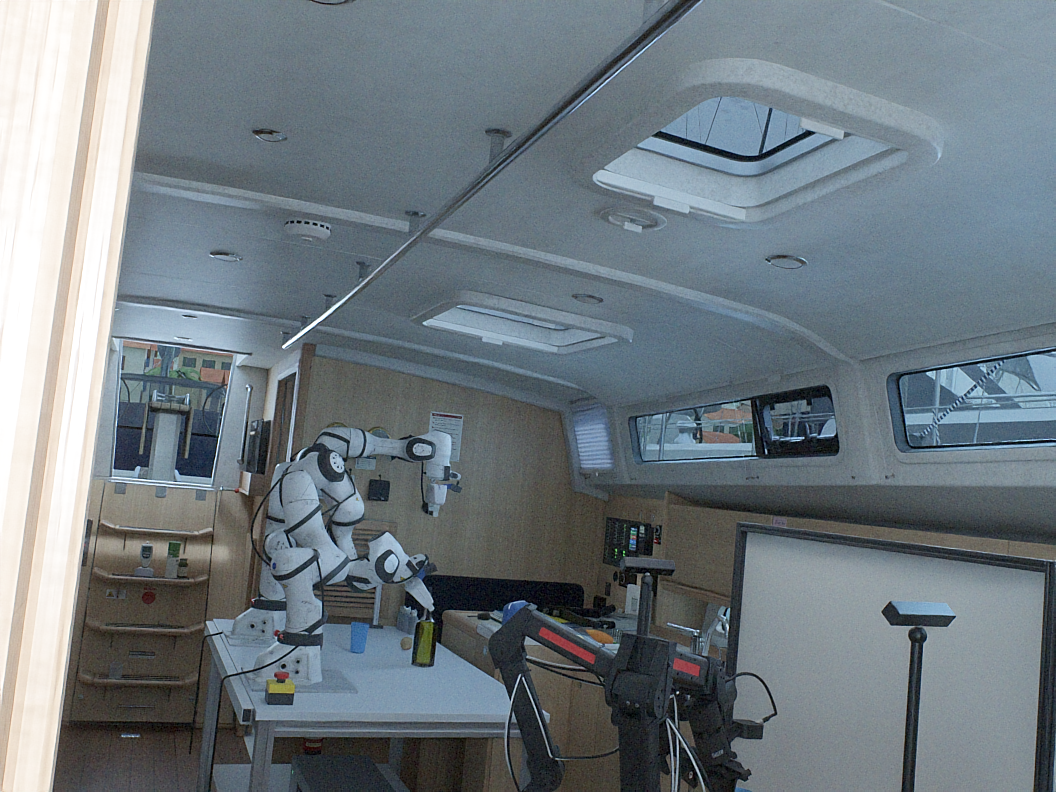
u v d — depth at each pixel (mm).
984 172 1594
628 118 1549
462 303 2993
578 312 3044
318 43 1451
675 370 3566
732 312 2650
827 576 2157
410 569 3434
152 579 5525
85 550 5614
